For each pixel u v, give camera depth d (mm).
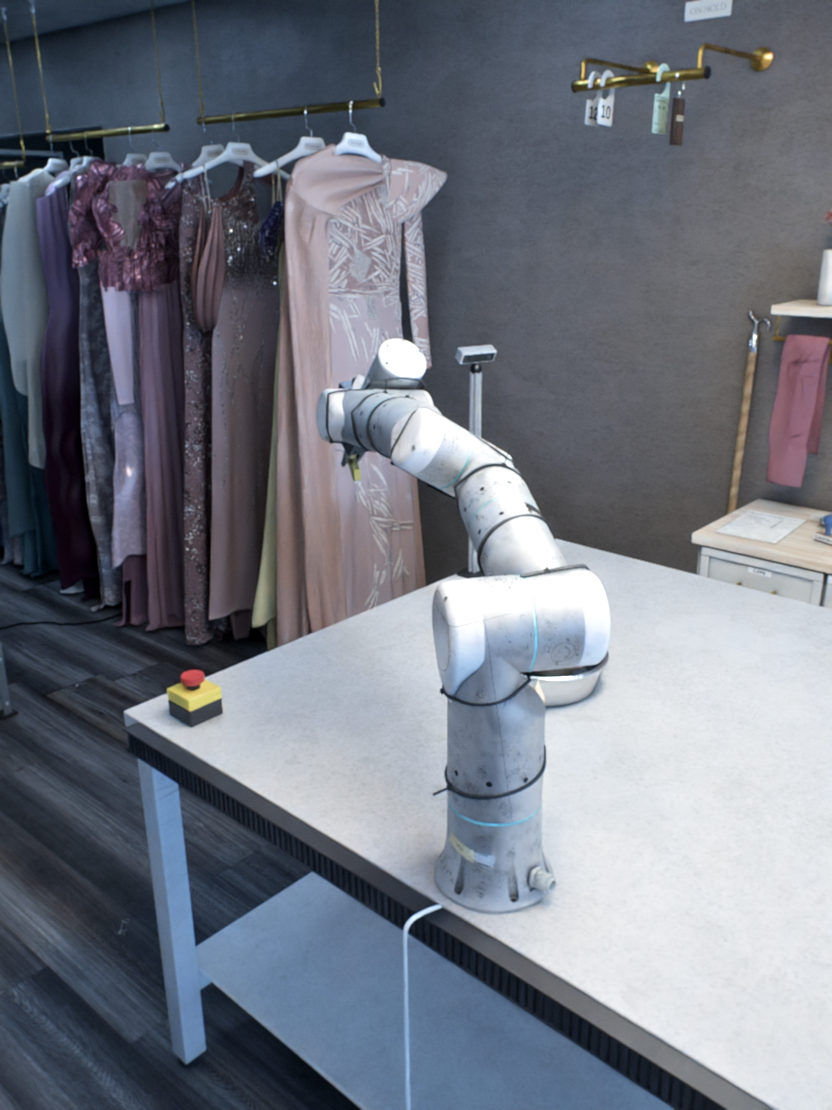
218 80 3860
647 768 1544
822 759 1566
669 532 3033
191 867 2592
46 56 4596
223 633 3970
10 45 4773
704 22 2570
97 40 4307
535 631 1129
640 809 1440
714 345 2779
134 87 4221
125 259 3527
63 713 3394
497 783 1186
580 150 2899
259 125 3772
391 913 1278
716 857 1333
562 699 1729
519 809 1206
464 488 1384
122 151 4397
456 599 1127
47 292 3936
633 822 1410
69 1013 2129
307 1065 1993
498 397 3341
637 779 1515
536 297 3134
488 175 3136
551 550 1233
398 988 1873
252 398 3509
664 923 1212
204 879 2545
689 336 2822
